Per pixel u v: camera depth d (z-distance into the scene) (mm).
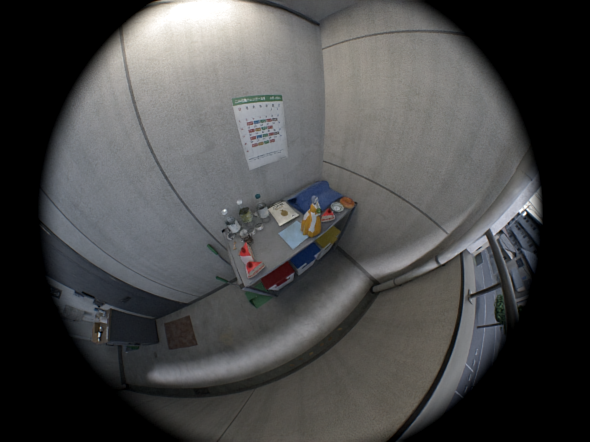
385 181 563
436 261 285
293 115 543
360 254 1079
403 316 304
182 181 400
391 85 191
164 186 340
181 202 444
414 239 490
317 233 617
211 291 1037
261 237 649
